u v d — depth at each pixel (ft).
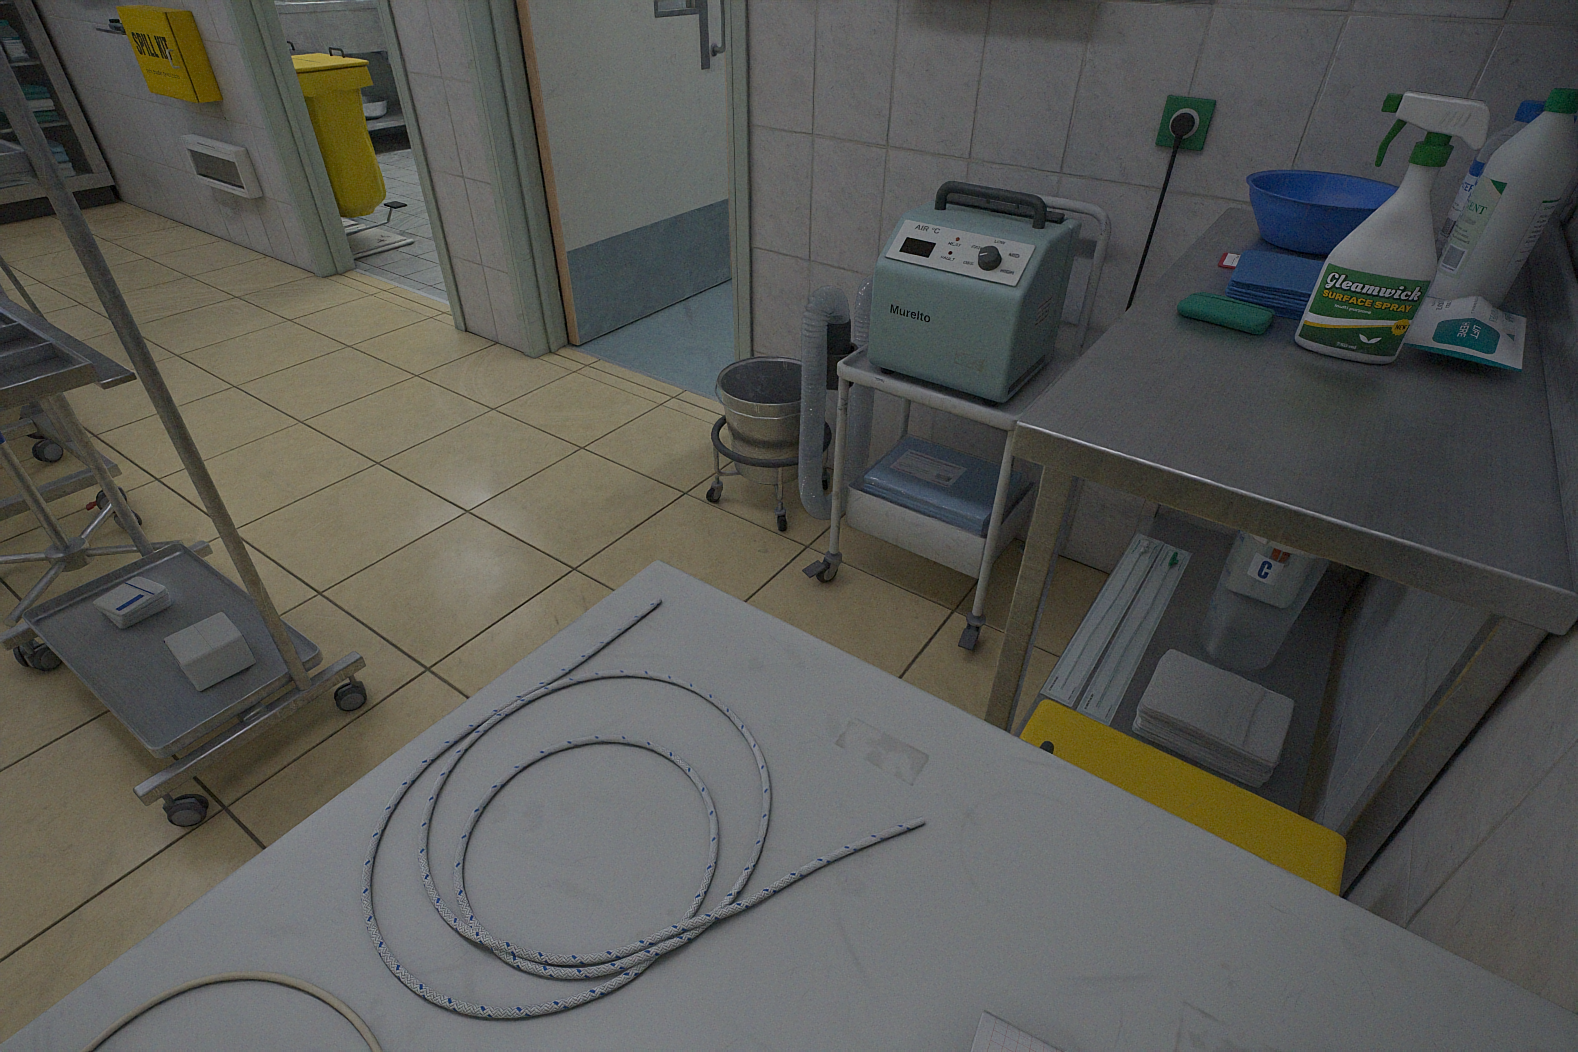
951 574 6.632
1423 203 2.757
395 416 8.613
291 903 1.303
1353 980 1.233
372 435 8.285
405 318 10.762
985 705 5.508
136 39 11.045
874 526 6.090
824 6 5.770
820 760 1.545
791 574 6.600
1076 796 1.490
